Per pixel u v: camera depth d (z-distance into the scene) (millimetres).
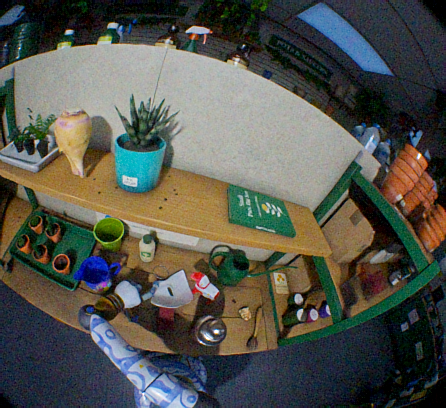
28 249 349
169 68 277
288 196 521
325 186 492
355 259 496
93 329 226
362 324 1429
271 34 1508
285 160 434
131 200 306
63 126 195
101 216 571
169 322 418
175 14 1278
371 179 464
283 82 2015
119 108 327
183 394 161
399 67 523
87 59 222
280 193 512
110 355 194
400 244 505
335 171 452
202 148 413
